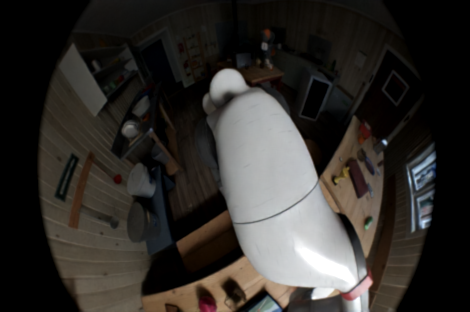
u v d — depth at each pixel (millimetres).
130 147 762
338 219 63
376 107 767
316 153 988
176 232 1154
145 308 232
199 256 681
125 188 705
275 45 2205
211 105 427
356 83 1028
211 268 949
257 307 277
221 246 717
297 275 54
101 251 206
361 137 613
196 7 1421
